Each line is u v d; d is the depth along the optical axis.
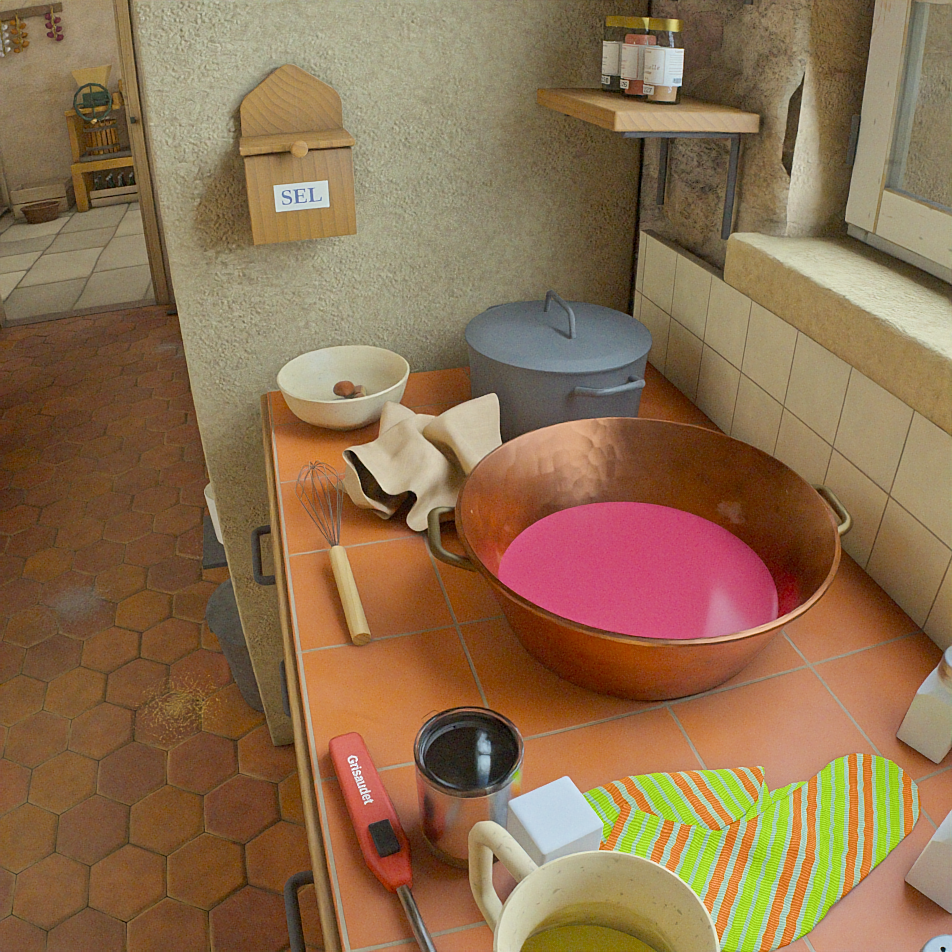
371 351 1.147
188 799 1.556
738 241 0.950
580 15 1.074
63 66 5.919
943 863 0.477
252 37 0.979
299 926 0.593
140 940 1.277
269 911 1.350
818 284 0.815
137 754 1.649
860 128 0.864
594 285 1.312
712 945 0.336
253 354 1.218
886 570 0.783
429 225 1.187
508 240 1.232
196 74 0.983
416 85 1.072
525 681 0.699
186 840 1.473
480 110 1.113
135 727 1.719
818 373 0.854
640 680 0.637
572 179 1.205
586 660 0.634
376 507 0.875
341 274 1.190
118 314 3.971
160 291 4.022
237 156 1.057
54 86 5.985
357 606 0.754
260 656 1.533
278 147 0.956
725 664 0.629
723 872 0.527
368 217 1.156
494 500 0.794
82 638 1.958
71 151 6.311
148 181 3.716
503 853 0.394
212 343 1.190
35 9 5.580
